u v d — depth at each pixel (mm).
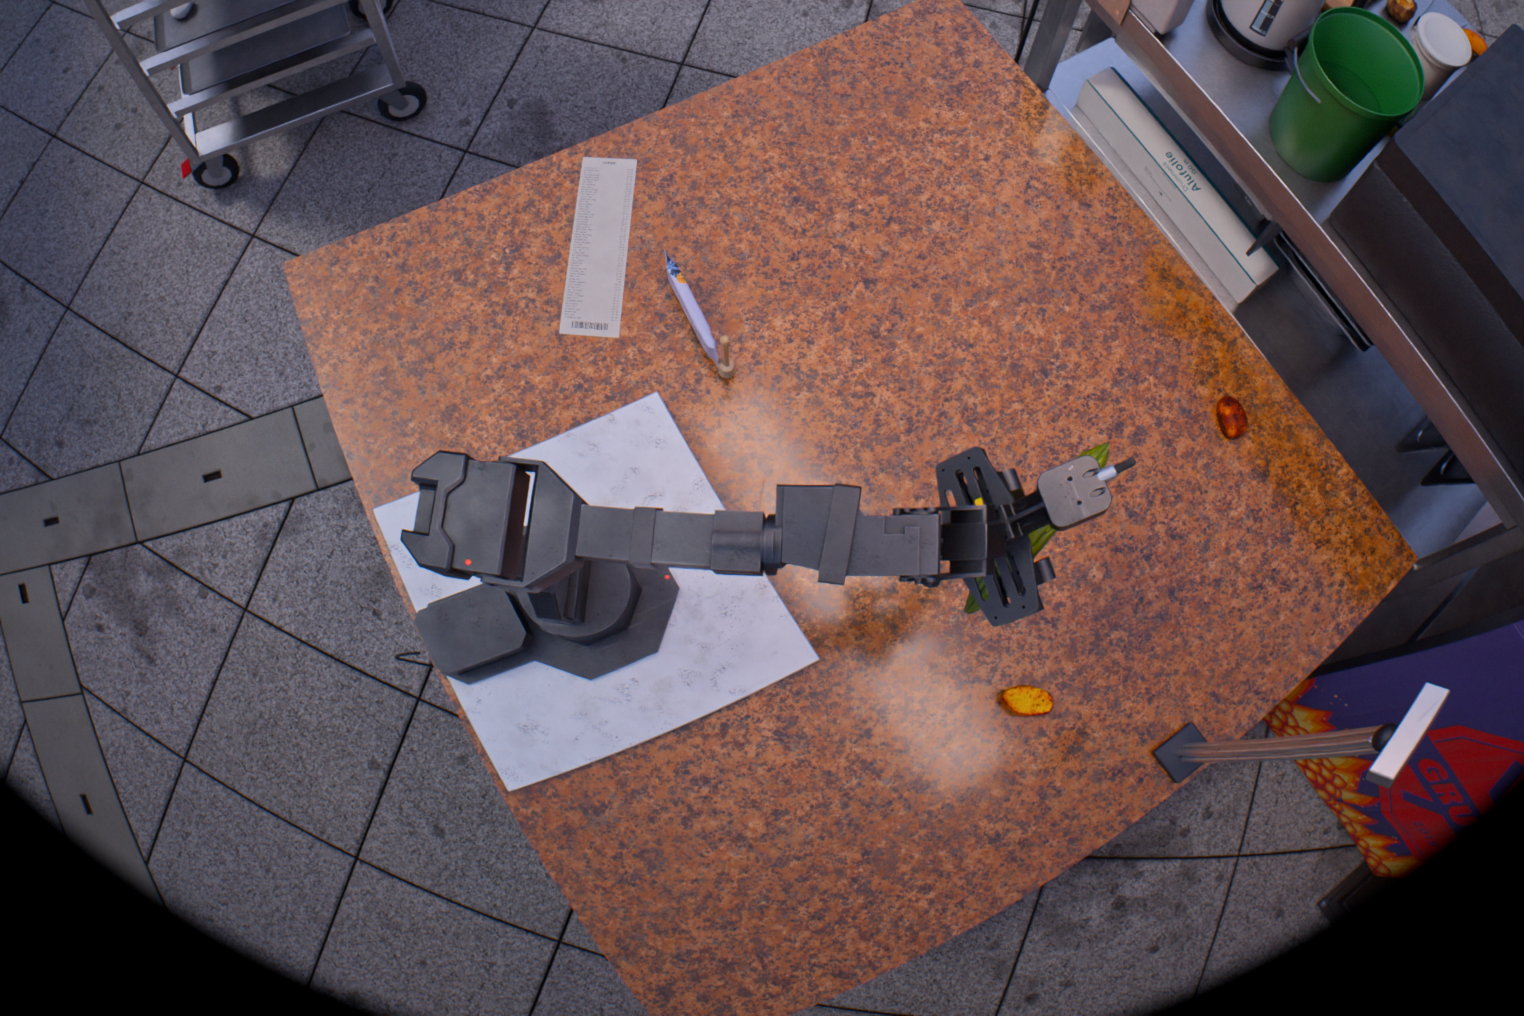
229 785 1146
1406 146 960
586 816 758
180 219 2015
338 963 910
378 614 1462
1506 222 882
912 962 1010
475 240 1266
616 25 2470
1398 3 1340
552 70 2367
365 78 2108
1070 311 1210
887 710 860
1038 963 983
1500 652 746
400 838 1142
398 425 1077
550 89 2328
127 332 1797
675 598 935
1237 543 972
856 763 815
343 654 1394
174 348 1790
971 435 1097
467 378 1130
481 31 2443
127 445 1615
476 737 814
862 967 624
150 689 1250
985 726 840
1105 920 1034
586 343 1173
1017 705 838
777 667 887
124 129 2174
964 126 1414
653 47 2425
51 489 1502
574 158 1362
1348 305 1097
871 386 1144
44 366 1700
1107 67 1742
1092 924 1032
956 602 950
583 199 1317
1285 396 1106
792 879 711
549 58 2392
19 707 1122
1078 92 1702
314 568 1508
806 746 831
